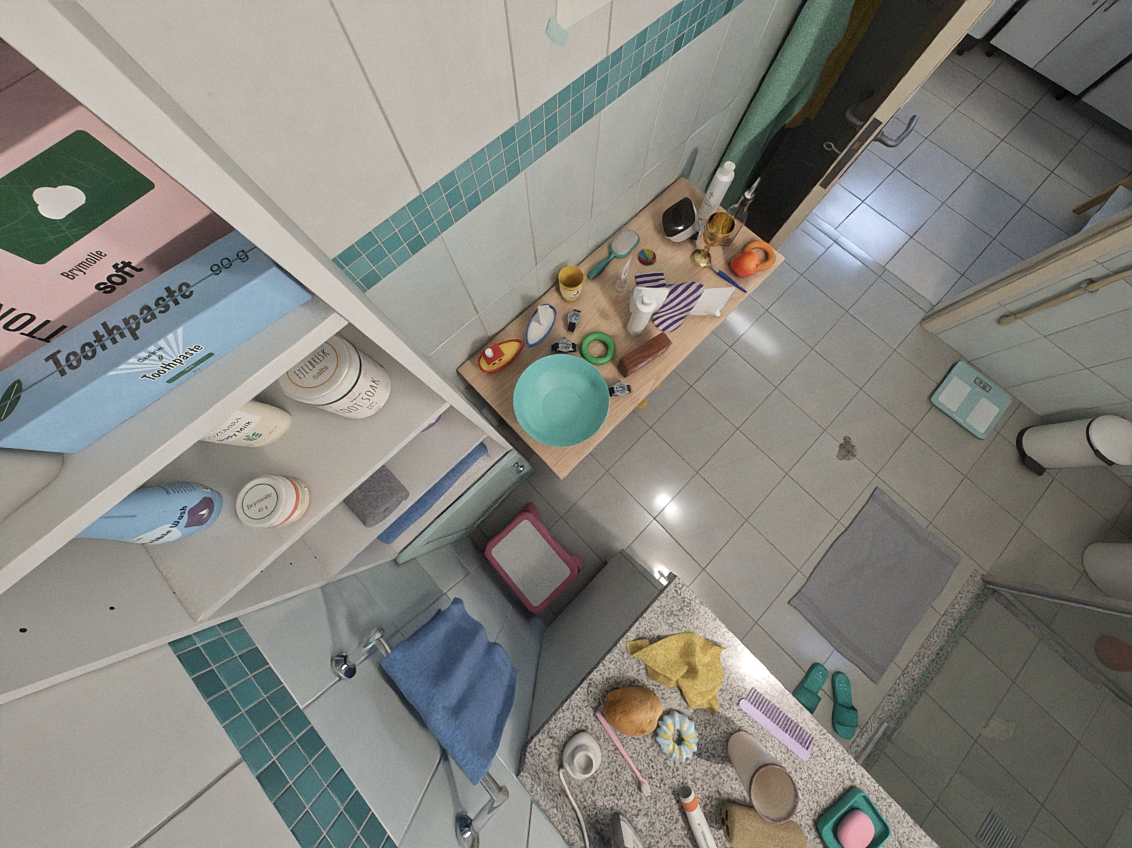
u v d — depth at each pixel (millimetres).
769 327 1923
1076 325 1493
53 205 187
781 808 672
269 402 494
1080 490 1742
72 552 388
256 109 359
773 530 1688
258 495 423
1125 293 1335
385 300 667
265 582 557
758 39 950
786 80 1075
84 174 188
